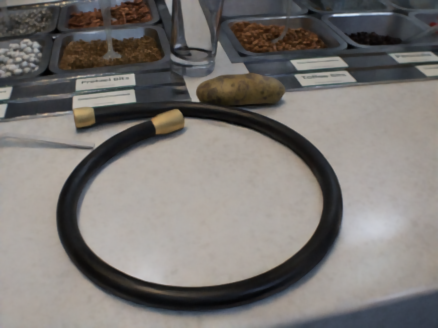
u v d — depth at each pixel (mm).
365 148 487
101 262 340
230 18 806
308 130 515
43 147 487
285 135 482
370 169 458
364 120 533
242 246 376
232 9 949
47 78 616
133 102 558
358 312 332
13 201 417
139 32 772
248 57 666
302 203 418
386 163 466
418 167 461
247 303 325
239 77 542
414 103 567
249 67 640
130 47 740
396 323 356
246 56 682
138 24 782
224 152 481
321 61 656
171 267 358
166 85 597
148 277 350
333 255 367
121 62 659
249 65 646
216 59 664
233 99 535
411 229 389
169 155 476
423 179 445
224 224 396
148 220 400
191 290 319
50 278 347
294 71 632
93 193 428
